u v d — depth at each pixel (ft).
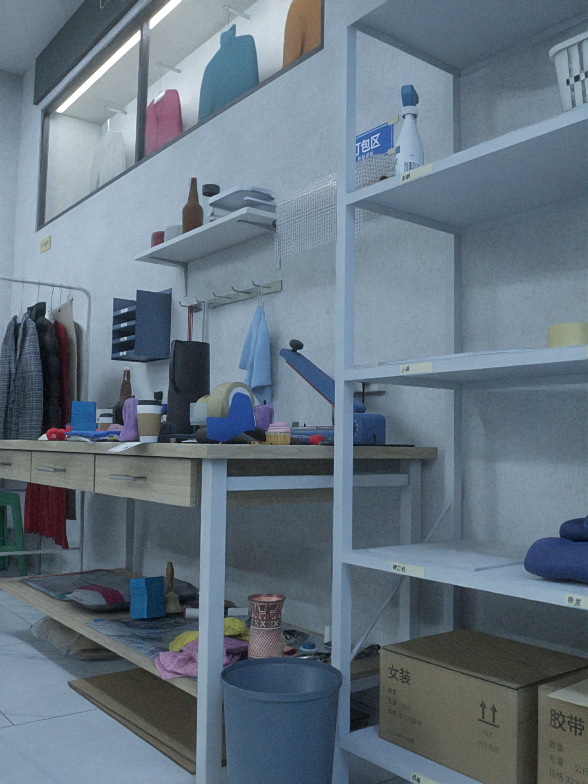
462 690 4.727
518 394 5.929
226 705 4.668
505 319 6.068
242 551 8.874
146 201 11.467
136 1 12.179
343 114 5.670
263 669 5.154
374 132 7.429
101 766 5.620
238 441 6.212
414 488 6.417
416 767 4.793
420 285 6.835
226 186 9.622
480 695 4.614
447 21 5.724
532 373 5.484
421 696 4.993
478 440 6.218
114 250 12.318
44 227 15.190
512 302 6.022
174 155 10.821
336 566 5.450
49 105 15.557
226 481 5.272
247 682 5.081
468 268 6.401
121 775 5.474
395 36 5.957
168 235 9.734
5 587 9.151
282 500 5.851
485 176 5.142
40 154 15.812
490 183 5.278
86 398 12.059
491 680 4.559
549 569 4.192
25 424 10.883
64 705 6.922
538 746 4.252
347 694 5.388
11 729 6.297
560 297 5.674
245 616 7.851
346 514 5.459
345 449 5.482
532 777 4.459
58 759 5.722
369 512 7.201
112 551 11.743
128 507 10.766
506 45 6.051
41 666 8.115
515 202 5.678
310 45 9.982
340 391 5.523
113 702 6.884
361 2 7.703
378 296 7.268
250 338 8.735
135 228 11.724
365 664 6.192
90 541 12.448
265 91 9.032
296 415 8.192
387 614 6.933
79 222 13.650
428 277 6.762
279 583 8.268
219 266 9.646
